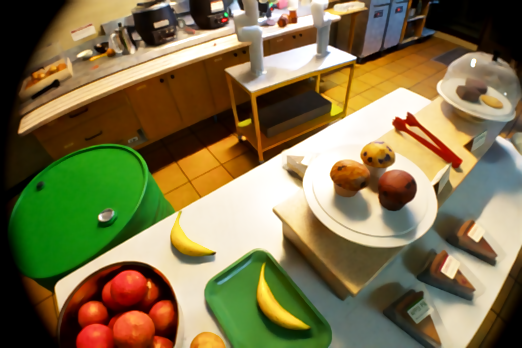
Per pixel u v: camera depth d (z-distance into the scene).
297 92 2.916
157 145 2.358
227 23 1.961
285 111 2.071
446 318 0.473
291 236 0.583
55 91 1.420
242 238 0.635
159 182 2.017
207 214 0.691
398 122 0.698
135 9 1.614
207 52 1.735
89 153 0.945
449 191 0.556
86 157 0.929
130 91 1.776
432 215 0.444
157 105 1.981
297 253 0.600
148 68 1.616
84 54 1.719
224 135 2.409
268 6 1.727
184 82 2.012
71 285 0.554
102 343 0.366
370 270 0.444
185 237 0.608
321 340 0.459
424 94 2.800
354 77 3.132
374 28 3.073
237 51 2.142
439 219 0.641
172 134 2.466
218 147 2.287
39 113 1.337
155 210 0.850
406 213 0.448
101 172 0.863
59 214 0.736
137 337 0.371
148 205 0.807
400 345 0.449
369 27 3.001
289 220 0.526
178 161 2.182
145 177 0.819
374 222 0.439
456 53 3.748
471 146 0.661
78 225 0.705
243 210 0.695
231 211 0.695
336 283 0.497
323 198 0.481
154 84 1.864
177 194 1.919
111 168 0.874
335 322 0.490
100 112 1.718
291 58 1.866
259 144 1.871
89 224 0.706
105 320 0.470
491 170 0.751
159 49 1.713
